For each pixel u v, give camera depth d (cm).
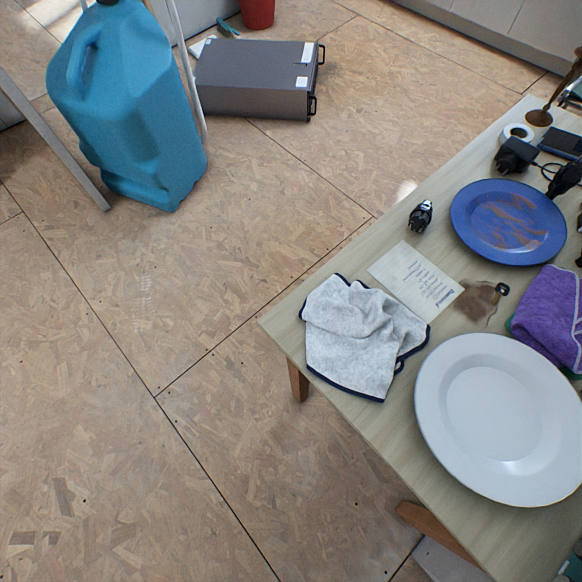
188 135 154.4
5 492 116.7
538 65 203.0
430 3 225.0
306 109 185.8
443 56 212.1
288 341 58.2
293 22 236.1
